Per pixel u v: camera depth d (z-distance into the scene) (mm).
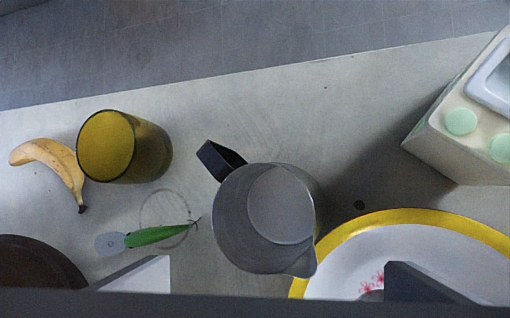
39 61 1556
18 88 1589
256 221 309
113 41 1413
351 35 1074
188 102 346
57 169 360
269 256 245
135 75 1357
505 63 182
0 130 441
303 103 304
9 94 1606
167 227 299
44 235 398
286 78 312
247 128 321
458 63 264
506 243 204
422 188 265
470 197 254
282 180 304
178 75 1286
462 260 231
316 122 299
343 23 1086
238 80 329
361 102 287
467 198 254
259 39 1183
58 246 389
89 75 1442
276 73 316
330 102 296
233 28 1223
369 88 286
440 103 184
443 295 62
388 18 1040
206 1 1273
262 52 1175
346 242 240
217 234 209
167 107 355
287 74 312
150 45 1345
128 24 1393
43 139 376
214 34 1248
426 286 68
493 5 945
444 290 64
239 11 1220
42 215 402
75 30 1494
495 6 943
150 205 351
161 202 347
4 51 1647
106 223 368
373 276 266
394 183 273
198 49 1266
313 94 302
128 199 361
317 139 297
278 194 304
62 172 359
